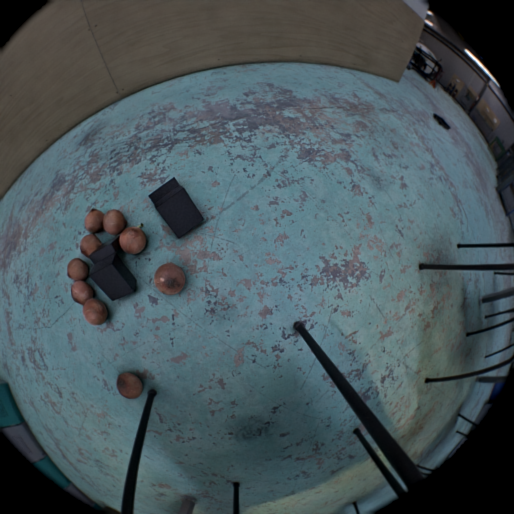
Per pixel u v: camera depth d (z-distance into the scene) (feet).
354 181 1.786
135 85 2.422
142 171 1.871
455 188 1.852
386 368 1.157
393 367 1.147
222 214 1.675
